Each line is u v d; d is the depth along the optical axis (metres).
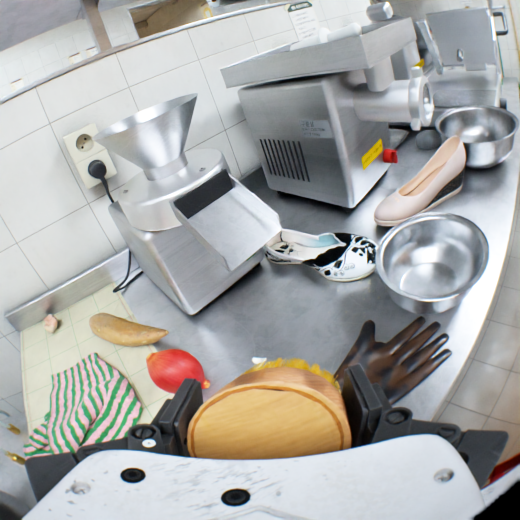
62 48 2.805
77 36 2.869
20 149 0.567
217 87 0.797
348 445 0.059
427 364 0.217
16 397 0.535
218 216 0.402
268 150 0.732
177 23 6.316
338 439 0.062
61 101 0.606
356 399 0.075
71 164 0.627
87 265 0.655
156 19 6.980
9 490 0.188
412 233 0.391
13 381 0.537
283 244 0.583
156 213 0.404
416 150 0.692
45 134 0.593
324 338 0.347
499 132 0.495
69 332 0.523
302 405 0.075
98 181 0.620
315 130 0.572
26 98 0.565
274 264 0.549
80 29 2.876
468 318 0.239
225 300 0.504
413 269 0.375
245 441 0.073
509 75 1.714
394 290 0.293
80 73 0.621
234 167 0.842
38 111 0.582
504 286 0.711
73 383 0.373
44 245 0.602
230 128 0.826
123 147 0.404
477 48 0.592
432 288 0.321
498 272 0.261
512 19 1.440
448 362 0.205
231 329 0.432
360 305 0.371
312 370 0.112
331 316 0.379
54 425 0.255
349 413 0.079
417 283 0.347
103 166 0.596
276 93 0.618
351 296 0.396
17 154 0.564
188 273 0.459
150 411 0.309
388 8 0.714
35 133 0.582
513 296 0.635
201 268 0.472
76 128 0.628
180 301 0.460
